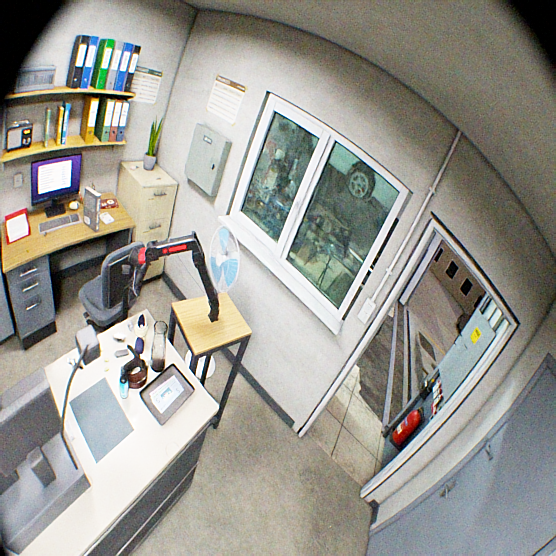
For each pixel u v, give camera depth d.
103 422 0.753
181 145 2.146
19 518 0.288
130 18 1.109
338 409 2.973
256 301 2.217
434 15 0.469
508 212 1.067
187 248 1.094
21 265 0.989
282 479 2.024
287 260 2.013
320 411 2.341
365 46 1.063
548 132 0.386
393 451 2.601
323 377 2.098
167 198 2.237
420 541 1.333
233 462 1.906
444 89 0.863
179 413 0.987
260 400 2.473
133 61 1.277
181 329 1.279
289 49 1.424
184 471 1.231
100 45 1.010
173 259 2.636
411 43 0.736
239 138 1.842
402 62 0.952
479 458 1.239
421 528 1.414
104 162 1.792
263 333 2.279
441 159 1.220
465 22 0.381
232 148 1.899
